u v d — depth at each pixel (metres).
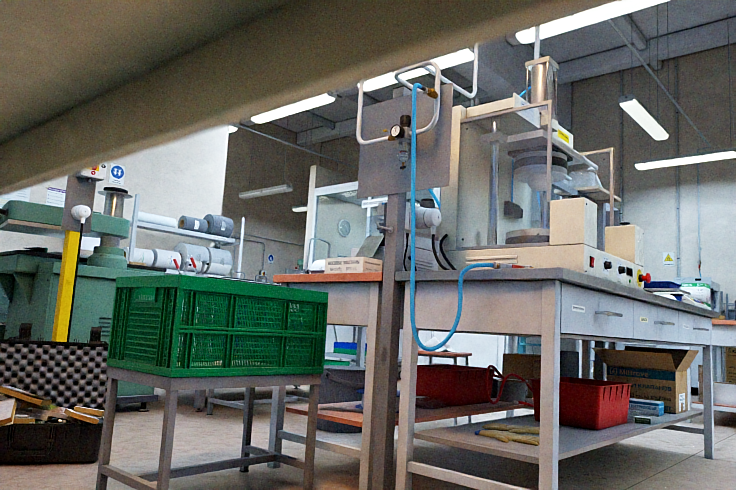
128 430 2.923
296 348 1.993
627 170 8.667
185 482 2.056
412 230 1.775
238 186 11.490
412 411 1.945
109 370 1.880
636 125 8.670
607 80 9.057
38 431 2.188
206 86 0.338
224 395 4.510
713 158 7.133
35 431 2.185
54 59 0.382
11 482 1.936
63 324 3.018
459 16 0.222
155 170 6.067
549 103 1.961
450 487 2.197
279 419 2.358
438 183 1.944
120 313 1.889
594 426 2.231
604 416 2.275
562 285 1.690
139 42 0.352
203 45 0.347
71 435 2.221
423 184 1.986
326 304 2.097
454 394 2.710
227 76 0.325
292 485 2.098
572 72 8.646
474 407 2.726
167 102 0.367
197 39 0.344
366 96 10.412
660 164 7.510
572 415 2.289
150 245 5.989
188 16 0.318
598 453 3.041
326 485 2.124
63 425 2.208
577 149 9.226
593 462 2.806
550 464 1.593
